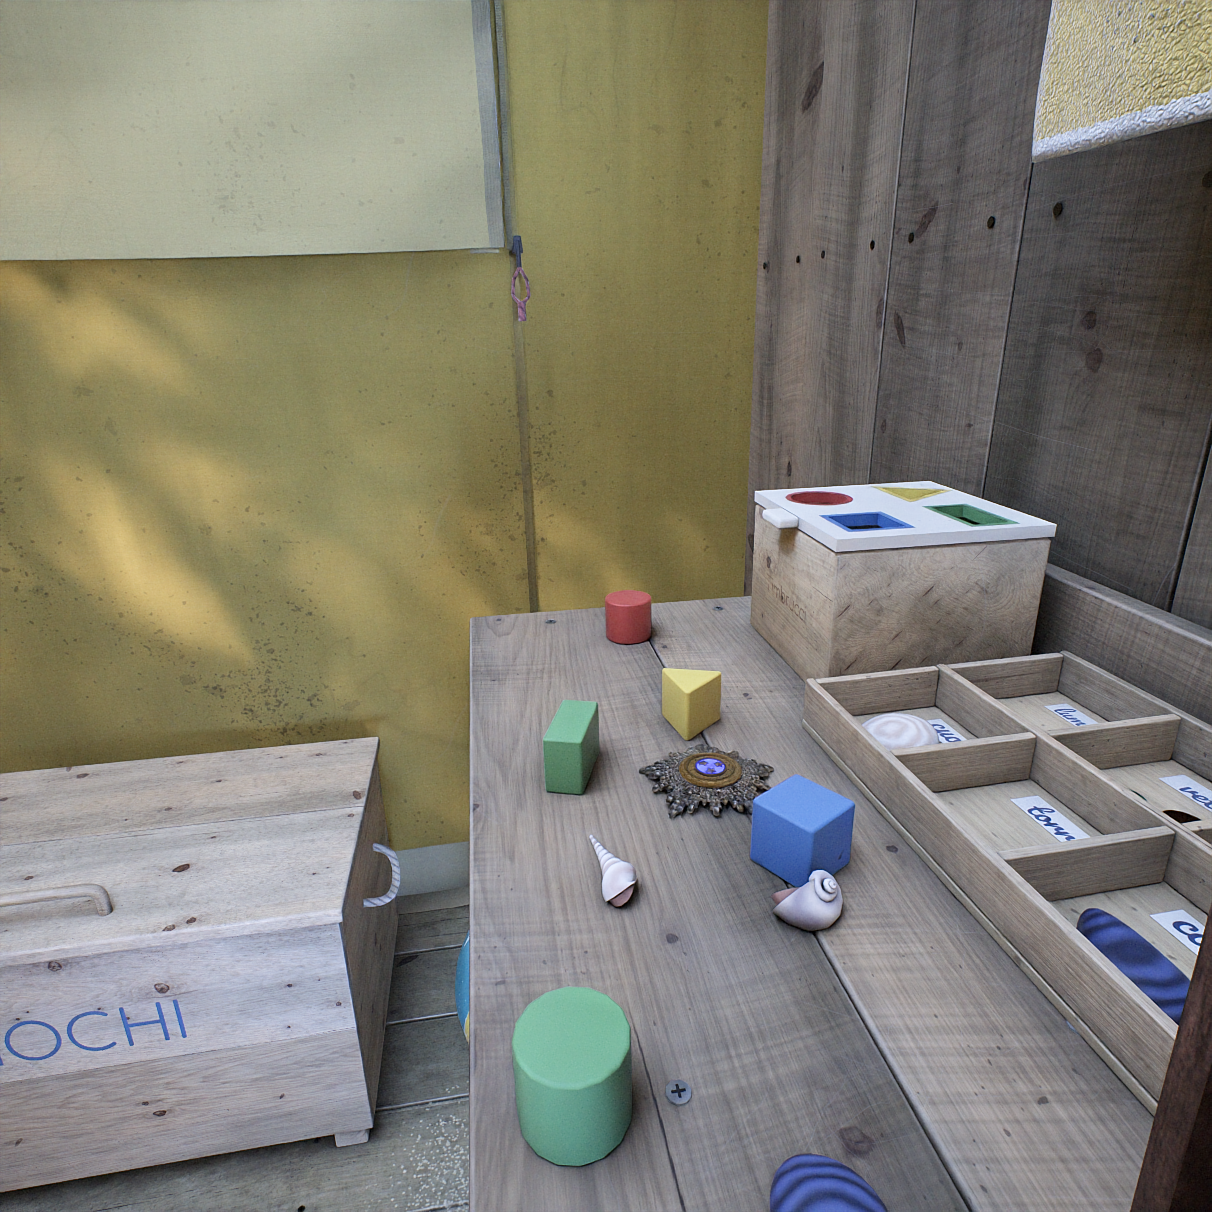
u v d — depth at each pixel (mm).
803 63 932
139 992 871
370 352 1117
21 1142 913
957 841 343
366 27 961
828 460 939
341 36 960
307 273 1071
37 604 1161
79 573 1157
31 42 933
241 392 1107
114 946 833
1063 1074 268
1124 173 494
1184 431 466
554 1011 255
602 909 347
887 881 360
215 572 1186
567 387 1179
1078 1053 275
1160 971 286
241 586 1199
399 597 1244
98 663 1206
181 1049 905
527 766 459
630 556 1284
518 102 1045
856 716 495
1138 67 364
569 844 390
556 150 1072
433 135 1015
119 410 1094
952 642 524
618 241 1123
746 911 344
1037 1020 288
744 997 300
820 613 518
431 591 1250
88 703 1223
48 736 1228
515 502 1226
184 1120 940
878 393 813
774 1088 265
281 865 937
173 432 1112
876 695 492
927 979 307
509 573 1263
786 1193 226
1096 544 539
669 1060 276
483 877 368
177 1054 907
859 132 811
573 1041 244
